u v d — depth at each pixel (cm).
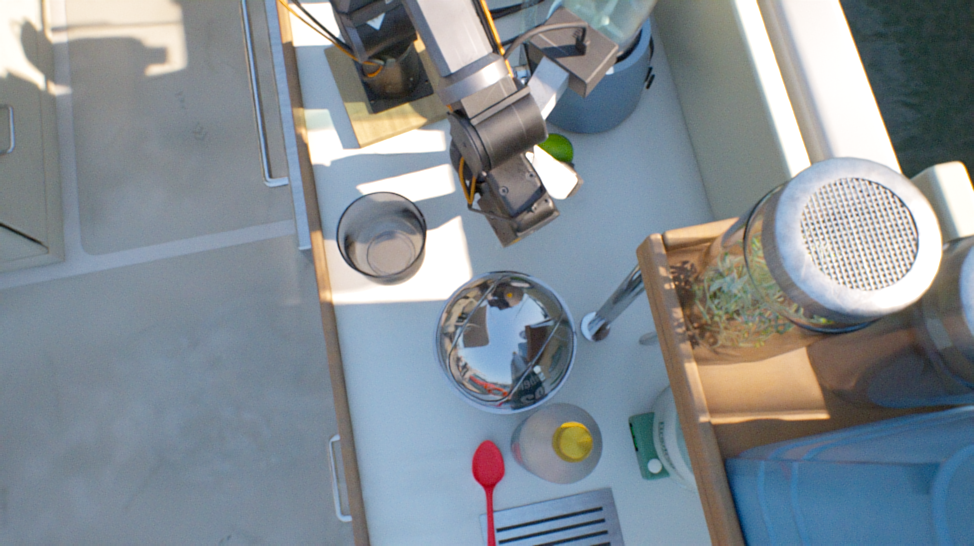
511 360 61.0
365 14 71.7
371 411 79.5
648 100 88.7
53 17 193.5
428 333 81.6
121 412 167.9
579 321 82.0
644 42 76.7
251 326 172.8
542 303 63.2
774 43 71.8
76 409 168.0
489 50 52.9
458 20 51.5
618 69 75.9
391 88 84.0
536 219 58.5
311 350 171.4
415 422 79.2
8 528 161.6
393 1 72.2
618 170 86.5
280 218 179.4
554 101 65.7
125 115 186.3
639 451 75.4
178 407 168.1
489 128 52.7
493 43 57.6
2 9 170.3
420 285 83.0
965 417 37.3
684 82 85.4
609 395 79.9
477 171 56.3
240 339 172.0
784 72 71.0
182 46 191.1
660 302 49.0
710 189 83.8
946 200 46.0
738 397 48.8
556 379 64.2
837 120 67.4
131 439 166.4
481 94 52.5
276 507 162.7
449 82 52.3
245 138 184.7
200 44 191.3
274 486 163.8
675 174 86.3
